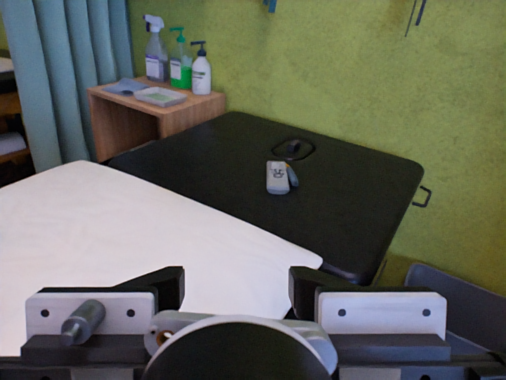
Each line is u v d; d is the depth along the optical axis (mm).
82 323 106
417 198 1202
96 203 571
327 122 1282
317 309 125
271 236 576
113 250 477
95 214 545
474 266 1181
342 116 1241
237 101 1474
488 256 1144
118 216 543
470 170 1077
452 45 983
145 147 1074
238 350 79
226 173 959
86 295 120
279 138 1200
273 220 784
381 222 807
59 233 503
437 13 974
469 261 1184
